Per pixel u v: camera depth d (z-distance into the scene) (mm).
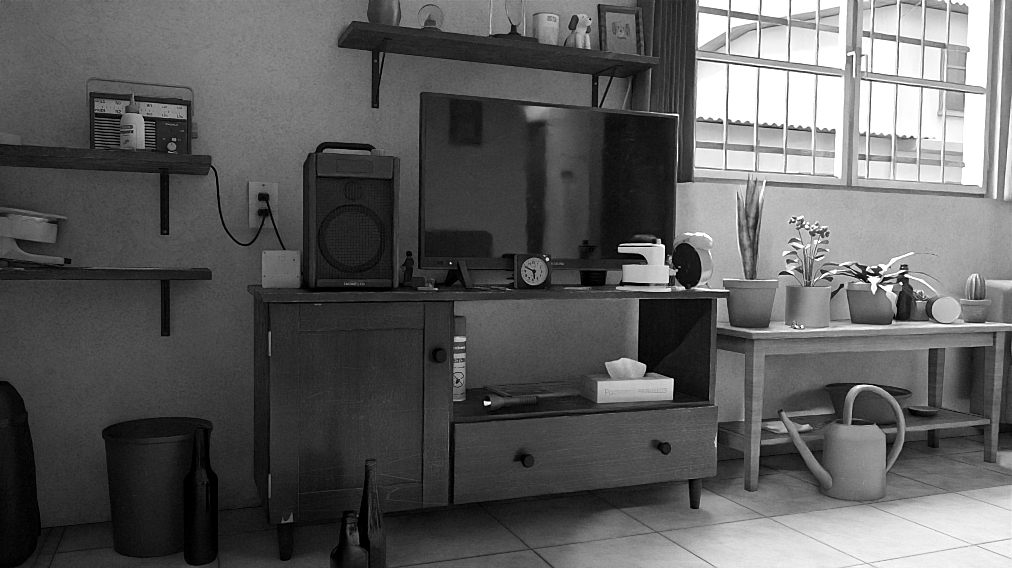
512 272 2349
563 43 2374
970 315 2678
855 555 1828
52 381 1920
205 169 1869
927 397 2996
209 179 2029
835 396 2604
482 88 2287
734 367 2661
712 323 2119
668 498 2235
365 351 1766
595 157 2139
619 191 2170
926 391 2992
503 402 1965
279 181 2093
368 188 1804
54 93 1893
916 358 2965
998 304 2859
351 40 2057
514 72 2321
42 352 1910
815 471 2243
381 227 1837
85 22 1910
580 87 2402
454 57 2221
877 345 2467
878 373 2899
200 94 2012
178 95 1993
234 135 2046
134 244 1972
